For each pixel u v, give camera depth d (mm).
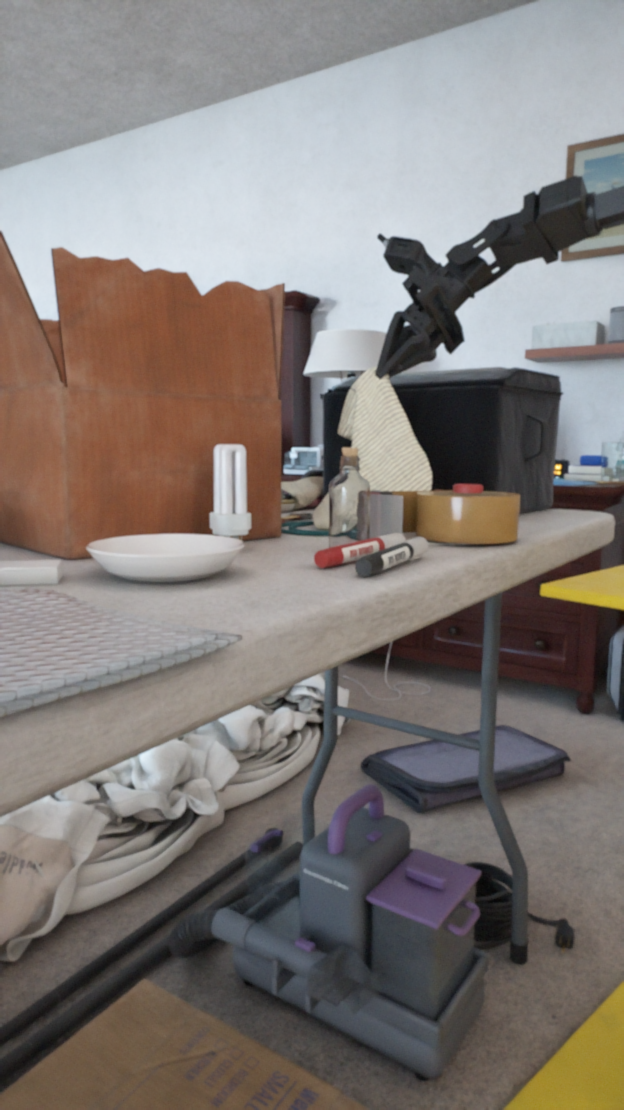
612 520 1109
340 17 2842
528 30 2766
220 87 3401
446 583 628
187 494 733
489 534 760
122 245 4005
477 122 2905
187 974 1196
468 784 1739
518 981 1186
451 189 2991
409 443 906
